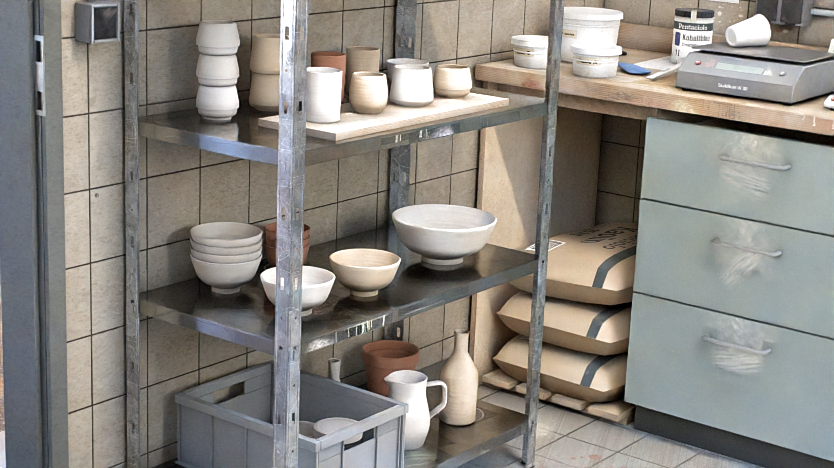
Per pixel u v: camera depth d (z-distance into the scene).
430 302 3.245
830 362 3.545
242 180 3.384
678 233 3.731
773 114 3.502
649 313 3.821
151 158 3.154
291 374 2.916
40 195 2.947
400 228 3.448
